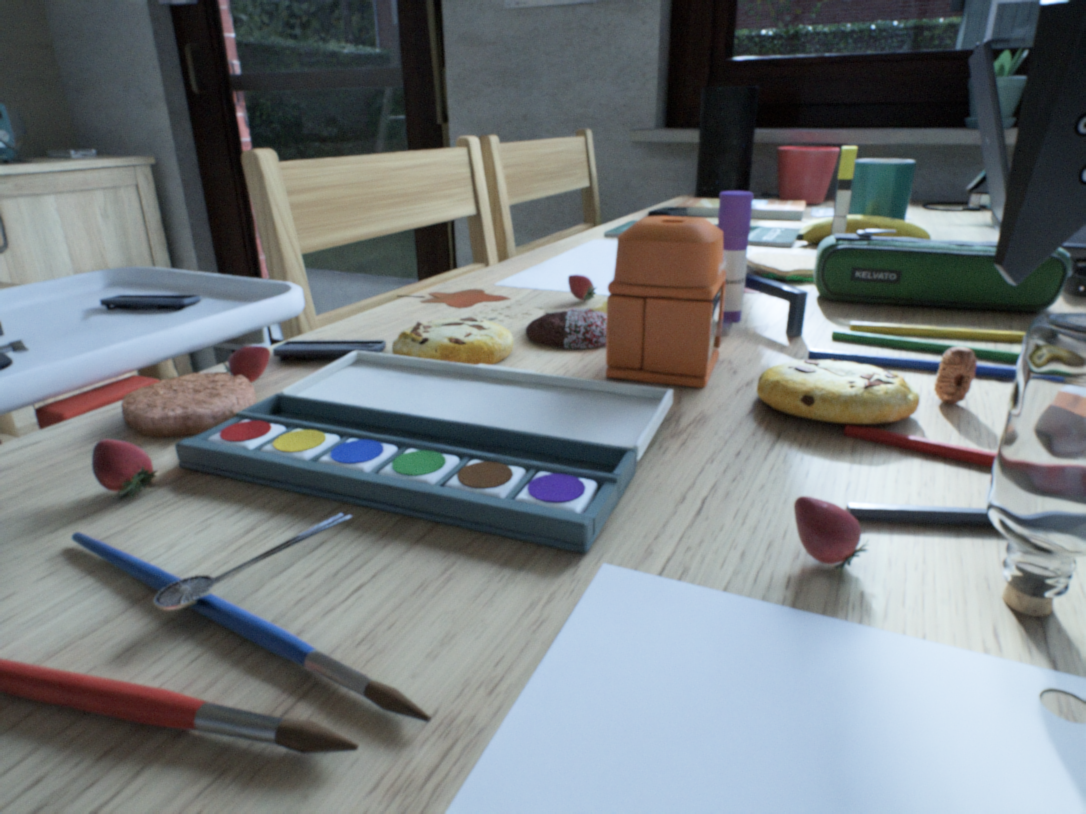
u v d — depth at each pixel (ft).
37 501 1.089
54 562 0.939
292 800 0.610
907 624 0.808
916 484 1.108
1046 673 0.734
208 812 0.600
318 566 0.925
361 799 0.610
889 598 0.852
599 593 0.863
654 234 1.433
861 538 0.971
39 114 7.541
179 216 7.606
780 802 0.601
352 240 2.856
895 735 0.663
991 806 0.595
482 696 0.716
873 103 4.686
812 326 1.917
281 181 2.515
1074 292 2.140
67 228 6.713
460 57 5.637
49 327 1.876
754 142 4.667
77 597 0.870
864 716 0.684
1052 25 0.827
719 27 4.975
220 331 1.776
